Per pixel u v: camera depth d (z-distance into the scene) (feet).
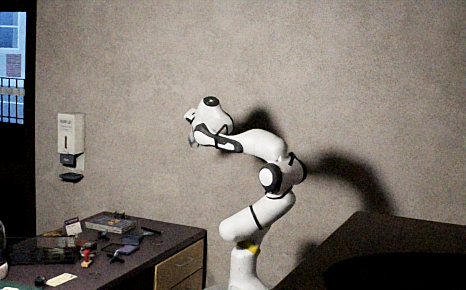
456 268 2.693
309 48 10.518
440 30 9.700
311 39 10.485
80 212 12.677
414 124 10.048
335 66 10.398
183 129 11.572
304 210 10.927
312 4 10.397
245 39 10.908
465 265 2.728
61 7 12.211
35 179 12.998
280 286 2.528
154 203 12.005
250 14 10.814
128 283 10.317
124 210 12.276
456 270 2.670
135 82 11.811
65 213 12.823
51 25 12.352
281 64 10.733
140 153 11.972
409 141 10.114
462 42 9.600
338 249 2.993
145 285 10.199
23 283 8.669
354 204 10.587
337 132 10.534
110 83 12.015
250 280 9.511
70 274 9.117
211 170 11.475
